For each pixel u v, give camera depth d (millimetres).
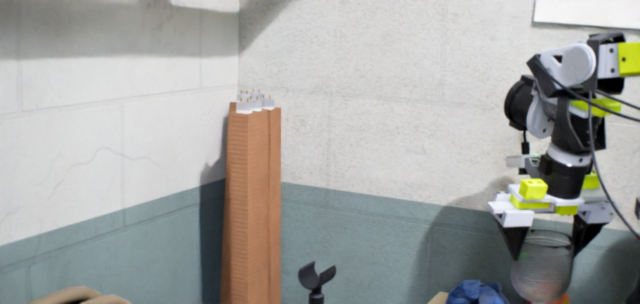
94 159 1113
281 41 1381
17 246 991
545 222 1207
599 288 1180
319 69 1354
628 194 1140
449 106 1255
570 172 974
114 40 1123
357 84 1324
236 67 1426
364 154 1337
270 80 1402
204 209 1382
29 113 989
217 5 1349
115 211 1167
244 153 1224
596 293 1183
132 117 1180
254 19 1400
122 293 1199
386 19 1283
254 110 1249
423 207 1300
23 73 971
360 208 1355
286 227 1430
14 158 973
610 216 1036
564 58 939
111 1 1107
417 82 1274
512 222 992
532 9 1170
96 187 1123
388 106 1304
